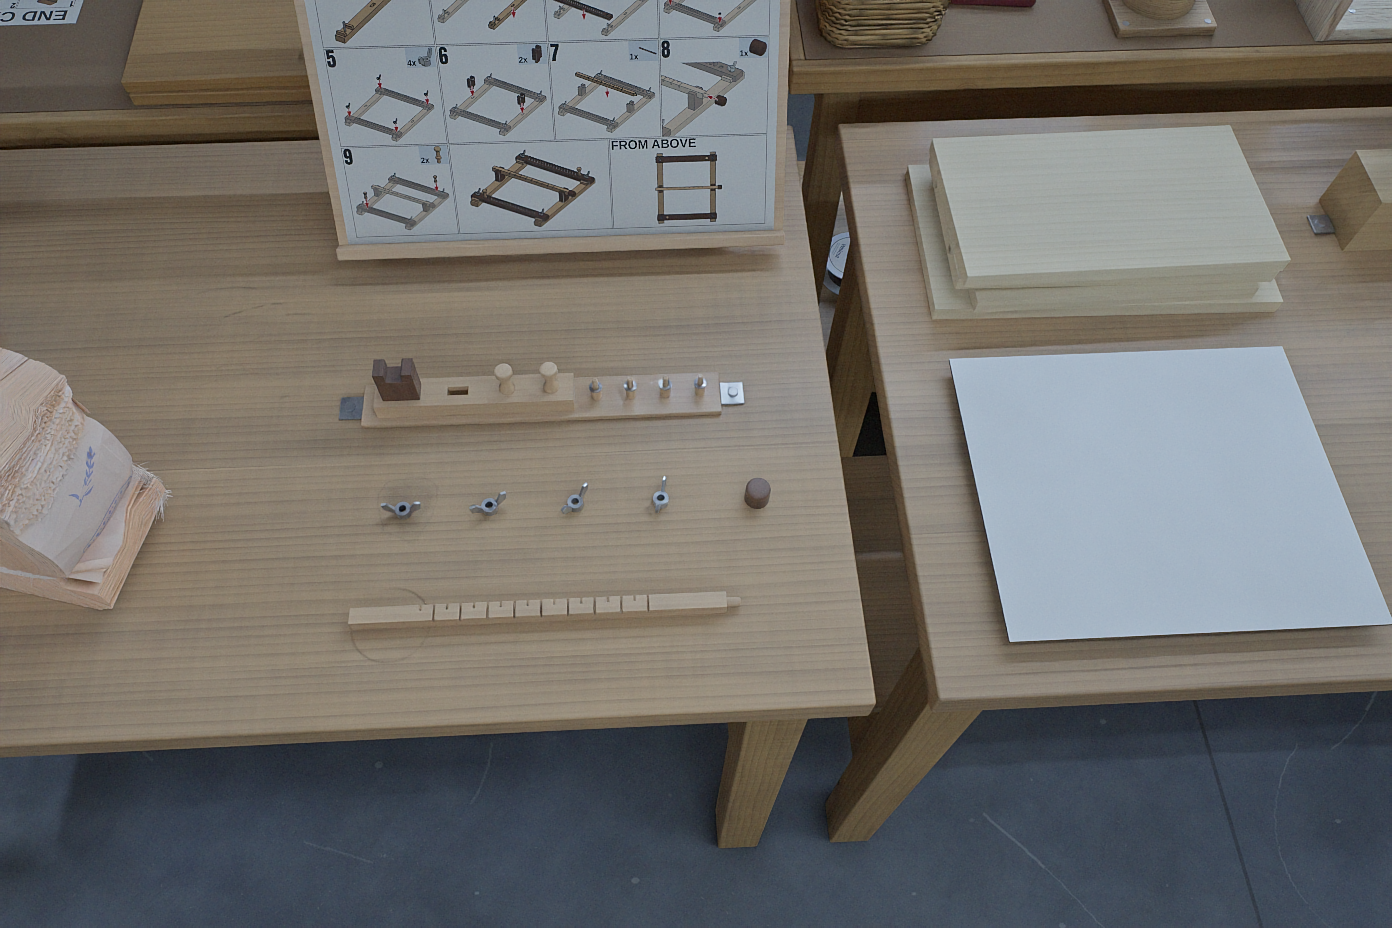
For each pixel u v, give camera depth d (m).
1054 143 1.077
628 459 0.967
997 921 1.575
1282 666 0.875
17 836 1.624
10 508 0.732
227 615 0.891
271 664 0.870
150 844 1.620
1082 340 1.035
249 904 1.579
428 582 0.906
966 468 0.965
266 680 0.863
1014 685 0.866
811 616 0.894
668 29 0.967
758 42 0.977
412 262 1.077
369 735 0.862
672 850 1.621
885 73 1.173
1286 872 1.611
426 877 1.599
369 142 1.005
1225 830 1.641
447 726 0.851
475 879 1.599
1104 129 1.176
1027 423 0.968
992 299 1.019
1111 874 1.608
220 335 1.031
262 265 1.074
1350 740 1.710
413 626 0.885
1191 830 1.640
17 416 0.740
